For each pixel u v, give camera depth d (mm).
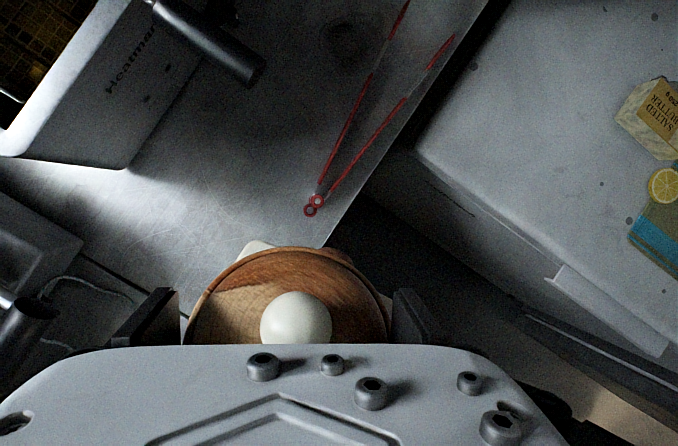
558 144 587
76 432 61
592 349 1155
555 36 574
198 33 239
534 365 1565
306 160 485
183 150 464
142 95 363
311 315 128
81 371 76
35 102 259
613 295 626
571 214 598
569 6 574
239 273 160
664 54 602
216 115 466
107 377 74
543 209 591
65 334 459
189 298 477
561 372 1585
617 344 1018
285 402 68
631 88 598
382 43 488
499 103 569
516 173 580
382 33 487
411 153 593
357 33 483
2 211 380
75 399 68
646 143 595
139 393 69
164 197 464
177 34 242
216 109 466
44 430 61
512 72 568
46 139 273
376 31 486
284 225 487
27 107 258
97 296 461
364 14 483
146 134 430
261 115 474
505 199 581
